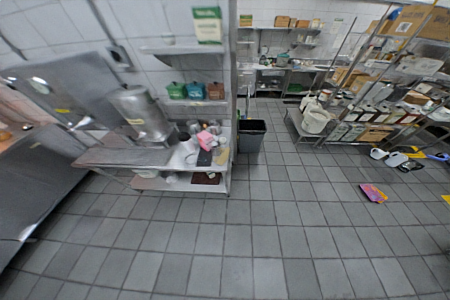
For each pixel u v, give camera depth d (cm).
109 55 75.5
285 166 186.9
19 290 88.4
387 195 153.5
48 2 53.4
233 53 74.4
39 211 115.5
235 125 124.0
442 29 88.5
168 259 110.8
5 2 49.8
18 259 103.4
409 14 95.0
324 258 111.3
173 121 117.9
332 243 119.4
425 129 259.4
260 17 261.1
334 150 211.0
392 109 159.1
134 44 70.9
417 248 113.4
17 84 55.5
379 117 161.0
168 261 109.8
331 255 112.7
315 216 137.4
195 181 142.8
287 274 104.0
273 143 223.0
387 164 187.4
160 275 102.9
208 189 136.9
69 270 101.8
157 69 82.8
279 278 102.3
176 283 99.6
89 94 68.3
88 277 99.5
